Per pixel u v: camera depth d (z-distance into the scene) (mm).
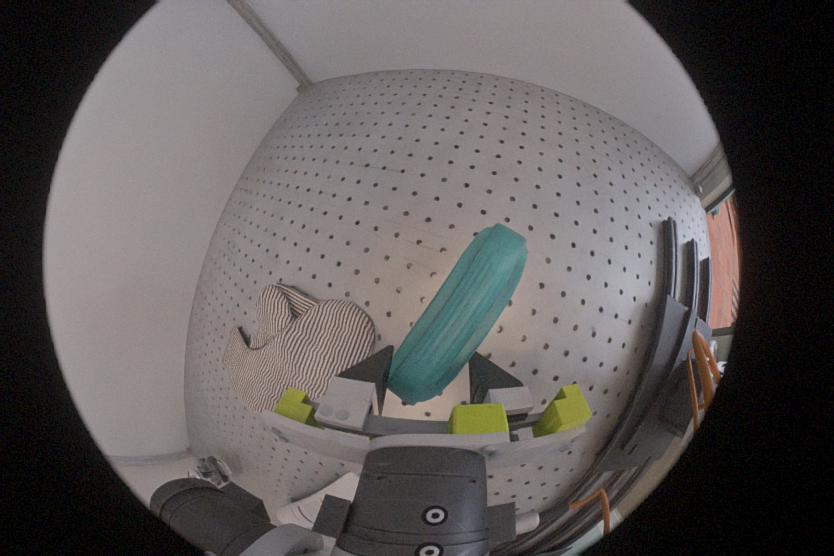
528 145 201
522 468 121
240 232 317
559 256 168
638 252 132
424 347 117
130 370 164
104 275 125
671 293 88
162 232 244
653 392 67
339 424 76
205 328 303
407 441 60
